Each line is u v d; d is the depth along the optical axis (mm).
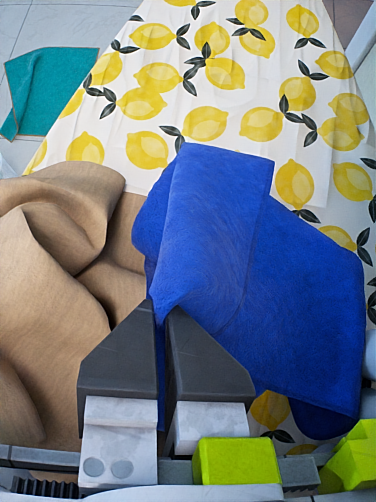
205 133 273
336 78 282
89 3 1324
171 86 279
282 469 115
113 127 273
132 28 288
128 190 266
